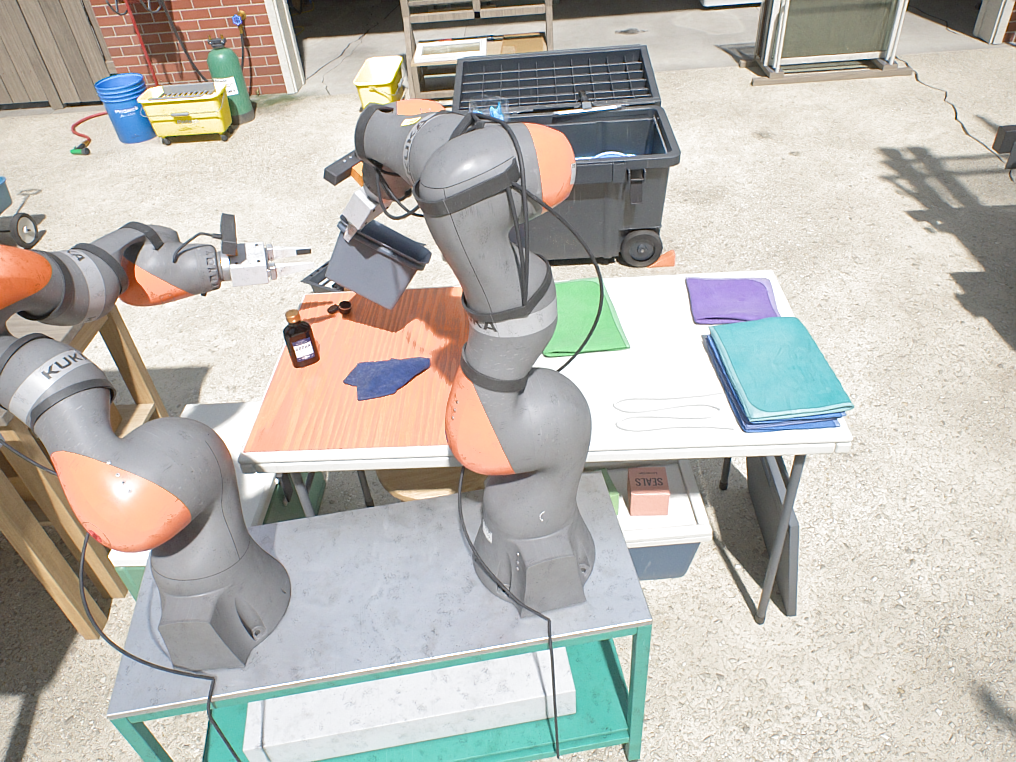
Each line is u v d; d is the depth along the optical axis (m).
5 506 1.754
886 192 3.689
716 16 6.182
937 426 2.460
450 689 1.633
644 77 3.673
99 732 1.880
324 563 1.512
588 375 1.653
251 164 4.564
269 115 5.198
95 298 1.361
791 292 3.103
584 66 3.751
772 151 4.143
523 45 4.917
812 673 1.855
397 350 1.771
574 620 1.370
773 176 3.913
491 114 3.323
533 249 3.302
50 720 1.914
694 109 4.691
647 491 1.943
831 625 1.949
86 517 1.127
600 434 1.509
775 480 1.826
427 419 1.578
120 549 1.149
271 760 1.607
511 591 1.393
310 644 1.374
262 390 2.876
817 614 1.976
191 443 1.196
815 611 1.983
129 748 1.842
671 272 3.288
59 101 5.614
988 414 2.484
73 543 2.027
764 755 1.716
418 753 1.632
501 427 1.173
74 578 1.993
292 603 1.445
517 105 3.530
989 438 2.403
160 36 5.301
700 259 3.351
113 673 2.002
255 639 1.379
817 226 3.492
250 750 1.569
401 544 1.534
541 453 1.202
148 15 5.216
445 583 1.453
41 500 1.918
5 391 1.158
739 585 2.061
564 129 3.428
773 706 1.800
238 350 3.090
